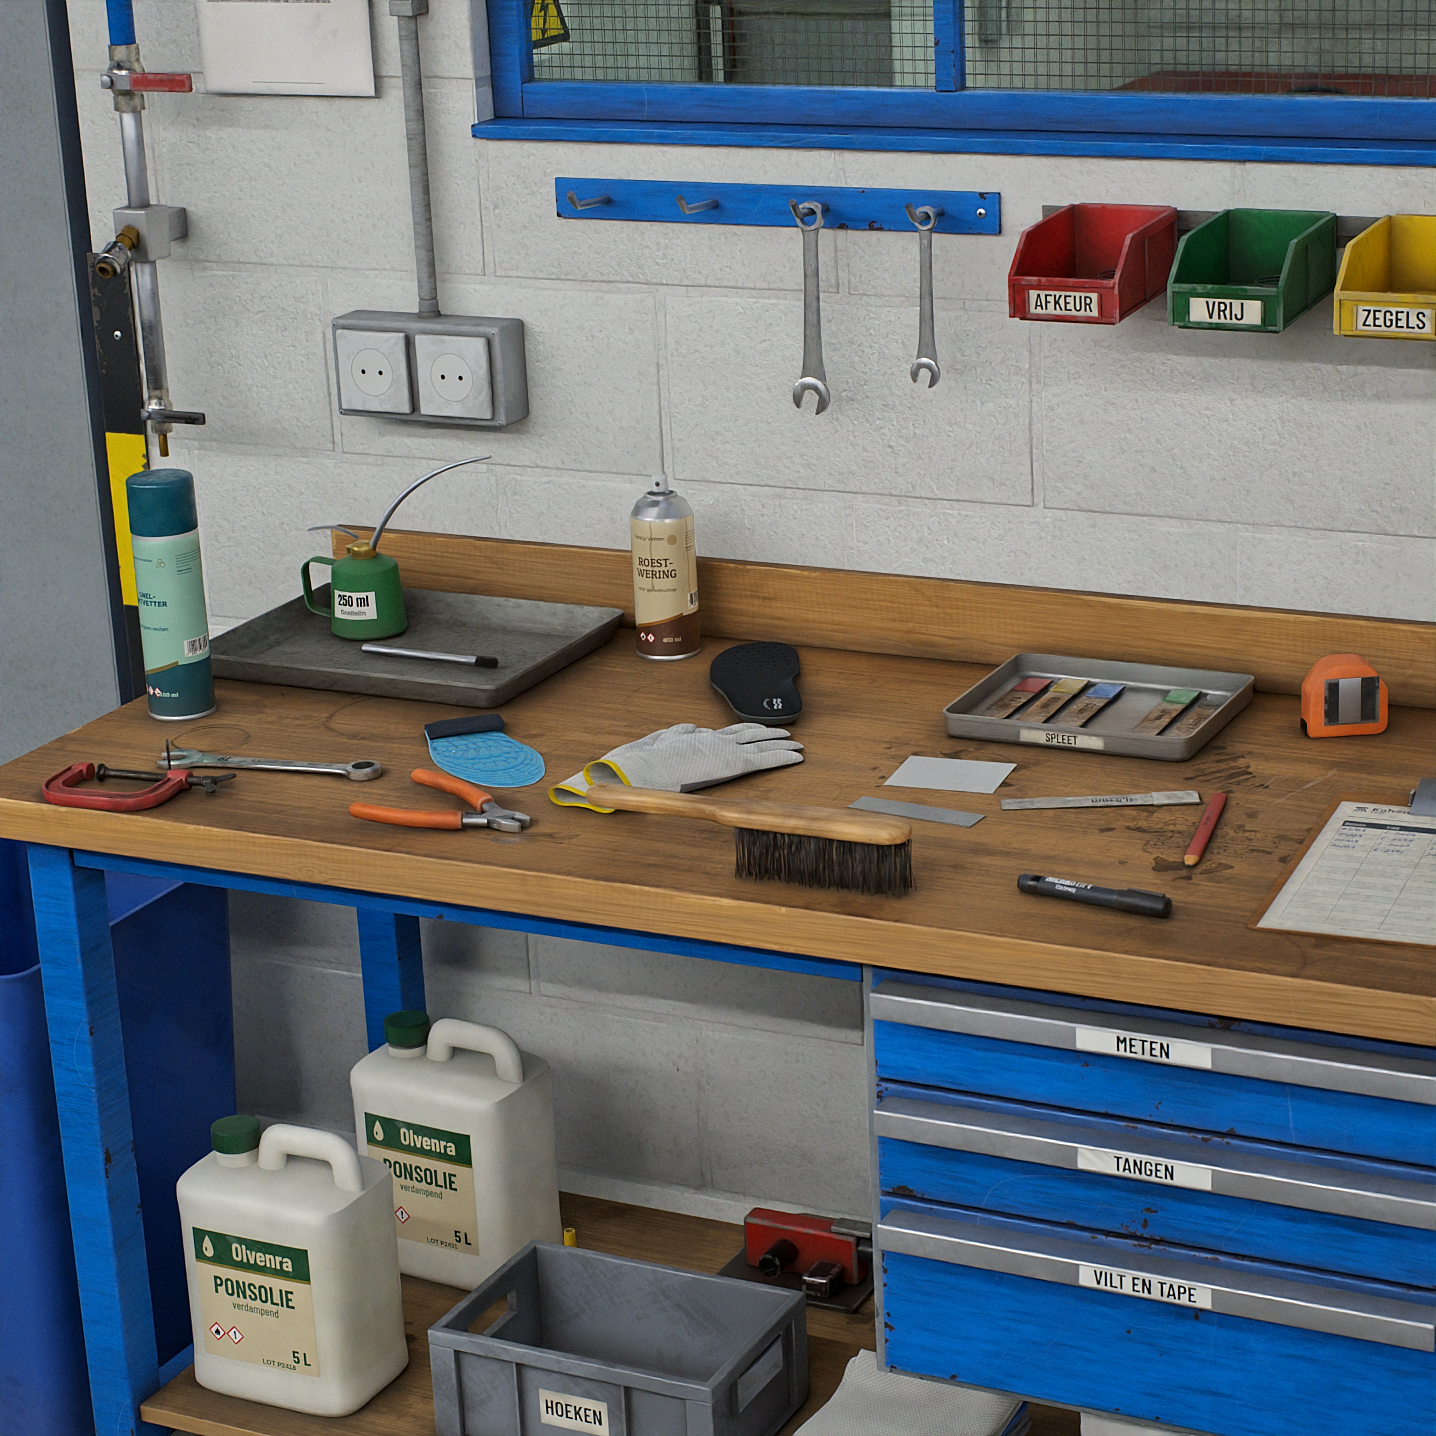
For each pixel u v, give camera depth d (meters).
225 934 3.680
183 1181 3.246
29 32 3.711
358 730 3.185
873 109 3.234
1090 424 3.194
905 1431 3.027
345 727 3.196
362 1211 3.213
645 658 3.360
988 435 3.245
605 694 3.256
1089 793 2.922
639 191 3.329
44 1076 3.416
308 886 2.986
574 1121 3.725
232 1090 3.737
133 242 3.517
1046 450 3.223
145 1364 3.290
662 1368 3.283
